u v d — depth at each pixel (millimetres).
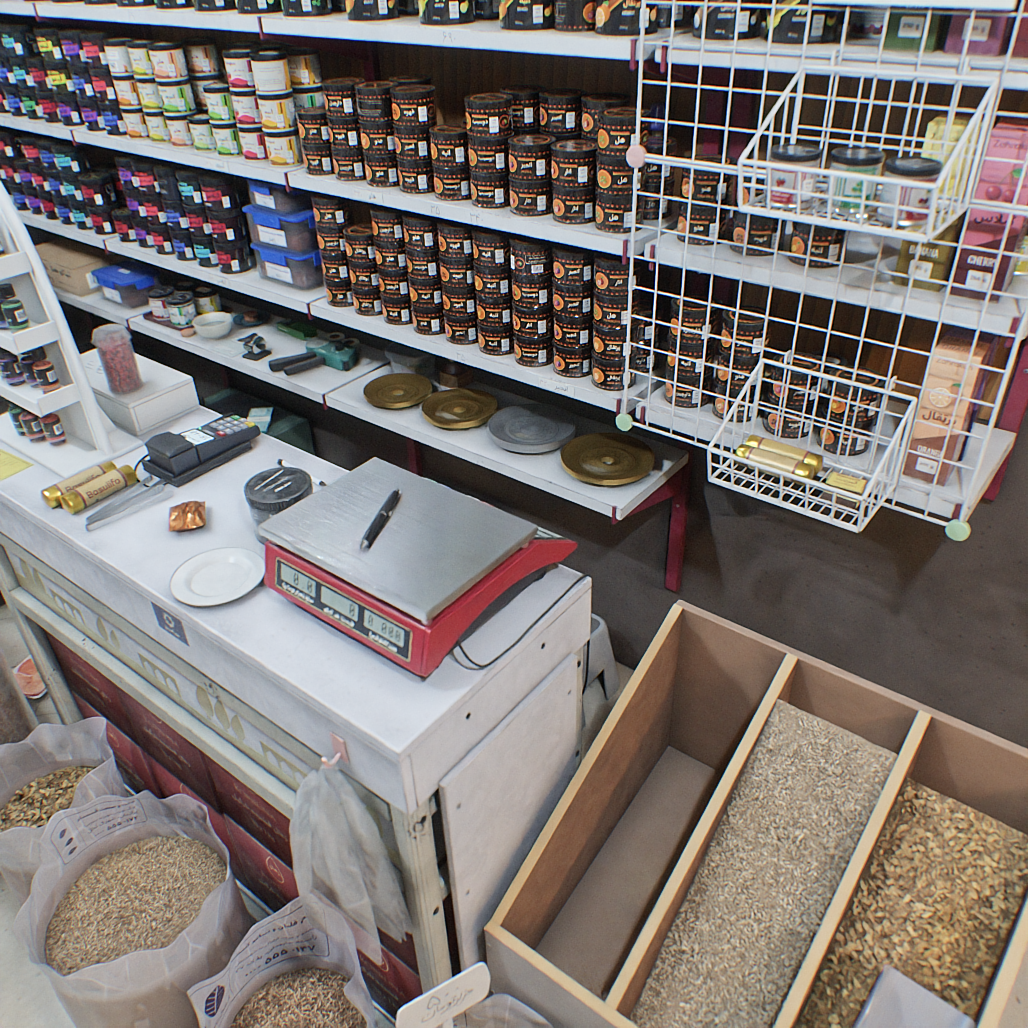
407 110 1652
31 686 2430
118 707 1799
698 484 1997
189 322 2598
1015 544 1608
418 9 1683
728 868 1240
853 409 1400
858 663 1954
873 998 1057
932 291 1241
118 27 2374
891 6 1111
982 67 1052
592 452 1928
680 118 1618
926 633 1811
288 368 2290
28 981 1775
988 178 1133
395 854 1234
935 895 1149
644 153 1357
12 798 1774
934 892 1151
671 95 1608
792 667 1318
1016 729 1786
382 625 1075
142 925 1481
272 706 1168
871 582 1835
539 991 1239
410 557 1097
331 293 2040
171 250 2402
